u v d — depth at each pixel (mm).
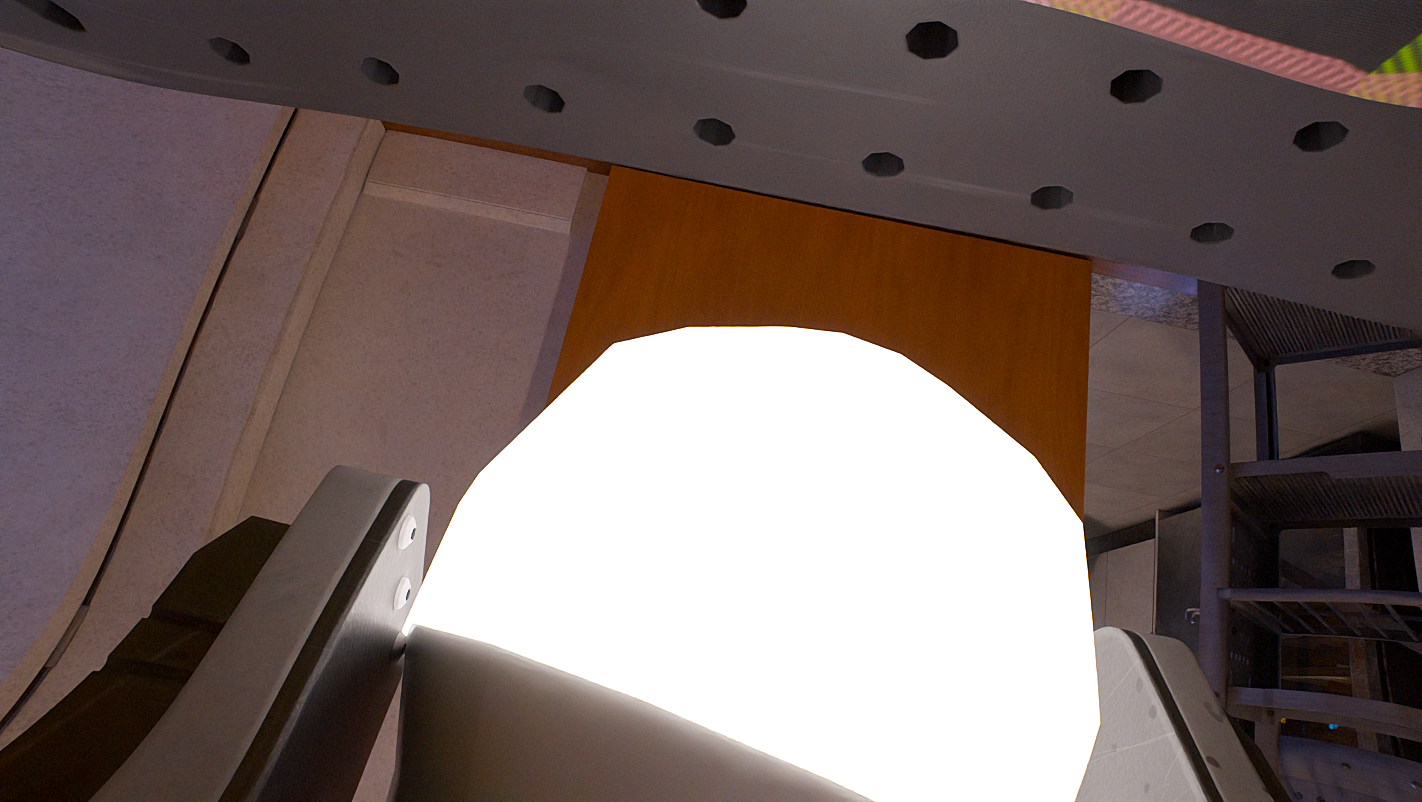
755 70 104
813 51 99
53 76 1523
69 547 1239
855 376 60
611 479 53
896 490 53
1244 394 2150
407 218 1627
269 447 1450
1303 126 94
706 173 127
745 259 1595
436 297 1576
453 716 52
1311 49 82
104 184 1457
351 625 51
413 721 55
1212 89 92
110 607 1257
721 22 97
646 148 124
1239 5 79
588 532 52
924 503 53
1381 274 118
